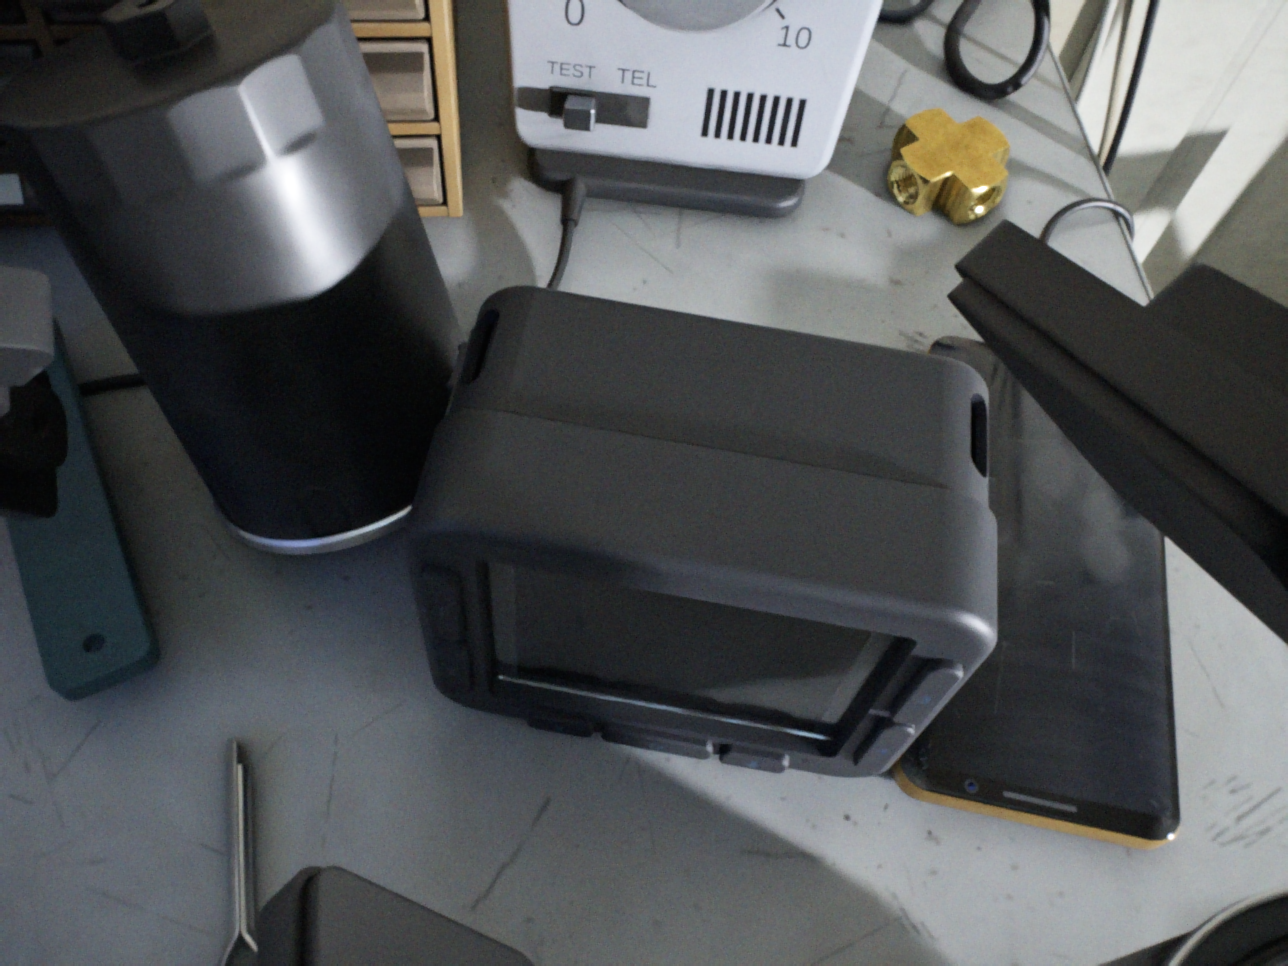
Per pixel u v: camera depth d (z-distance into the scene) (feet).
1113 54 1.762
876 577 0.693
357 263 0.814
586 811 0.937
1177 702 1.018
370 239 0.819
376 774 0.942
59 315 1.162
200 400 0.842
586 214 1.276
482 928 0.886
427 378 0.899
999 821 0.953
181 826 0.912
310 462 0.873
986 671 0.988
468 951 0.381
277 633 1.000
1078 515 1.077
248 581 1.024
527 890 0.902
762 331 0.792
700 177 1.261
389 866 0.905
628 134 1.241
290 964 0.328
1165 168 2.034
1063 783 0.939
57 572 0.944
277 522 0.917
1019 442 1.117
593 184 1.254
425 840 0.917
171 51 0.767
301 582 1.026
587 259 1.242
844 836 0.939
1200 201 2.406
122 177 0.723
